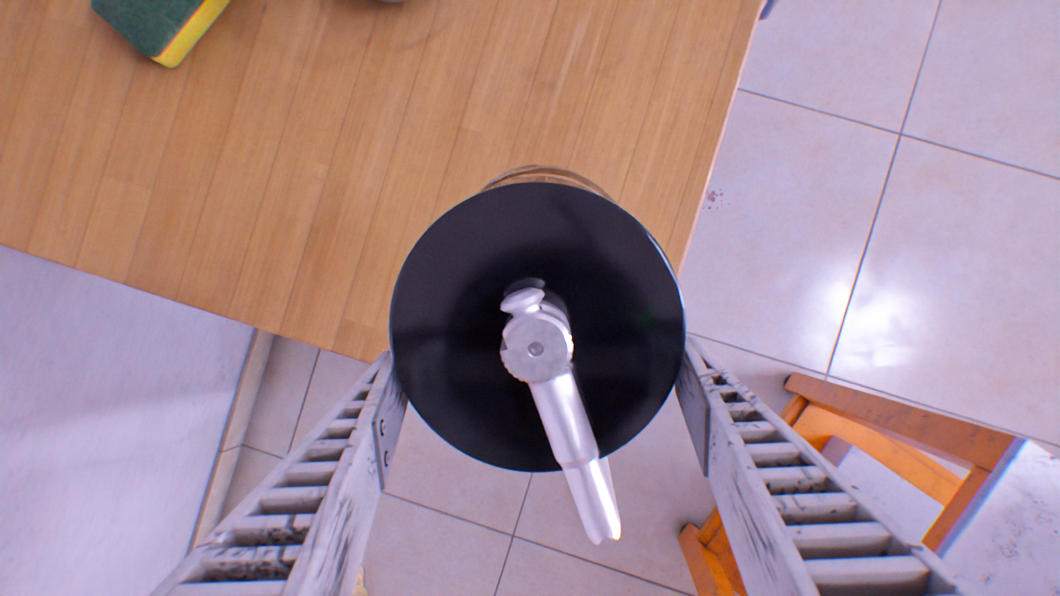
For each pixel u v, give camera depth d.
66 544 1.053
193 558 0.126
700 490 1.444
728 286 1.448
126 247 0.602
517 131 0.578
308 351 1.512
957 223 1.416
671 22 0.571
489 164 0.579
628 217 0.182
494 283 0.185
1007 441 0.668
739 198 1.450
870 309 1.426
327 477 0.151
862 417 0.991
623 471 1.457
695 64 0.568
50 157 0.609
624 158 0.571
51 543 1.019
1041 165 1.406
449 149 0.582
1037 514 0.642
